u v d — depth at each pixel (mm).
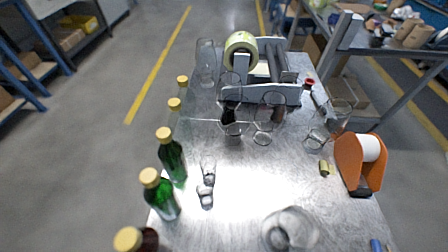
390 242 425
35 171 1406
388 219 1256
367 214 464
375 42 1077
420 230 1218
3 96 1560
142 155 1524
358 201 485
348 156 500
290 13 2170
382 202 1331
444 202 1344
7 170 1404
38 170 1411
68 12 2669
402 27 1124
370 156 470
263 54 951
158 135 370
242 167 539
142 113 1837
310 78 814
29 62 1950
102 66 2355
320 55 1756
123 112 1838
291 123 659
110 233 1153
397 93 2167
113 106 1889
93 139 1614
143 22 3303
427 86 2275
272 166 544
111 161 1480
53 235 1137
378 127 1622
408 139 1721
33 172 1400
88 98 1956
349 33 921
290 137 617
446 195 1379
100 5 2691
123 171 1427
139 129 1703
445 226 1238
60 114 1795
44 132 1648
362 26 1272
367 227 444
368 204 480
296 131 635
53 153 1512
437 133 1773
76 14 2795
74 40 2317
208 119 660
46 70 1966
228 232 429
